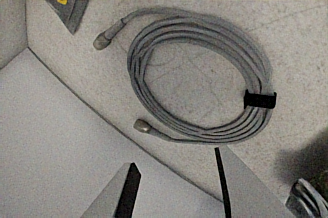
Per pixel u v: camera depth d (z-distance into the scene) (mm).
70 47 208
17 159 194
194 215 273
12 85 232
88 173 239
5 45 207
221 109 164
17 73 244
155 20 134
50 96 261
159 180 280
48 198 194
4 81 225
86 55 203
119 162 267
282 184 193
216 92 154
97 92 246
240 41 109
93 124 276
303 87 108
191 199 285
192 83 160
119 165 265
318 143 127
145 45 155
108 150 268
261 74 117
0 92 215
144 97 198
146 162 285
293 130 136
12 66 243
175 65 155
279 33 95
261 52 107
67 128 254
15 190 170
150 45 147
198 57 140
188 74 156
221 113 167
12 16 179
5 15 161
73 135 254
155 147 271
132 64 171
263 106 131
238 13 101
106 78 214
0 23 160
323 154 130
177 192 282
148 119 230
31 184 190
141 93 195
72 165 234
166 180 285
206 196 299
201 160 237
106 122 287
